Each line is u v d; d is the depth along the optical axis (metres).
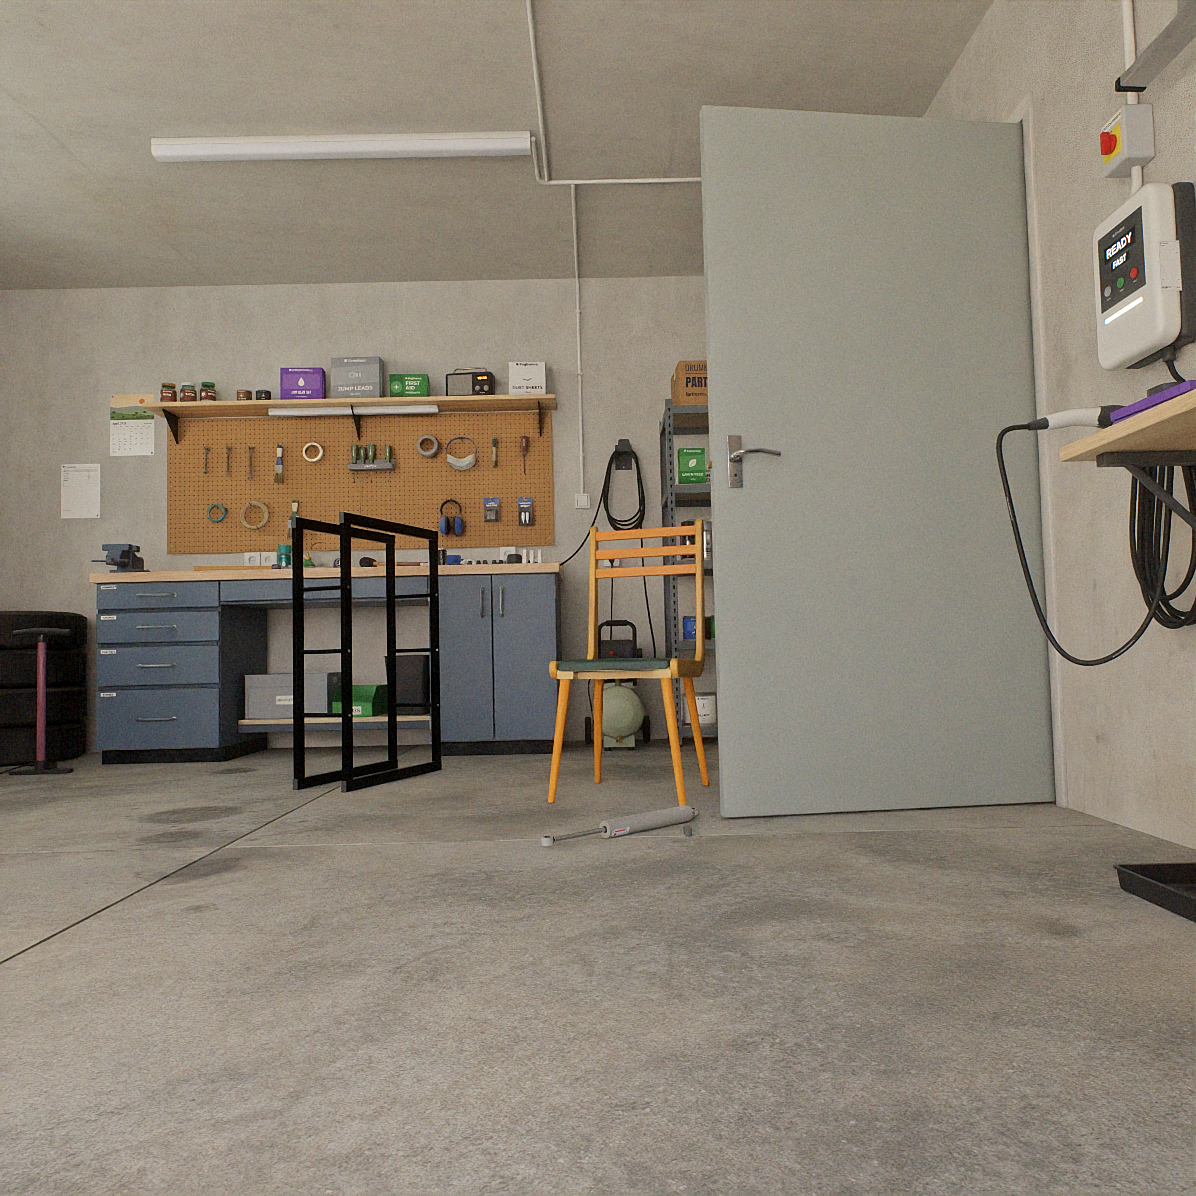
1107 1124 0.860
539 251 4.531
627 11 2.847
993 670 2.555
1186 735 1.990
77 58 3.006
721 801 2.456
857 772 2.485
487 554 4.786
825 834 2.219
